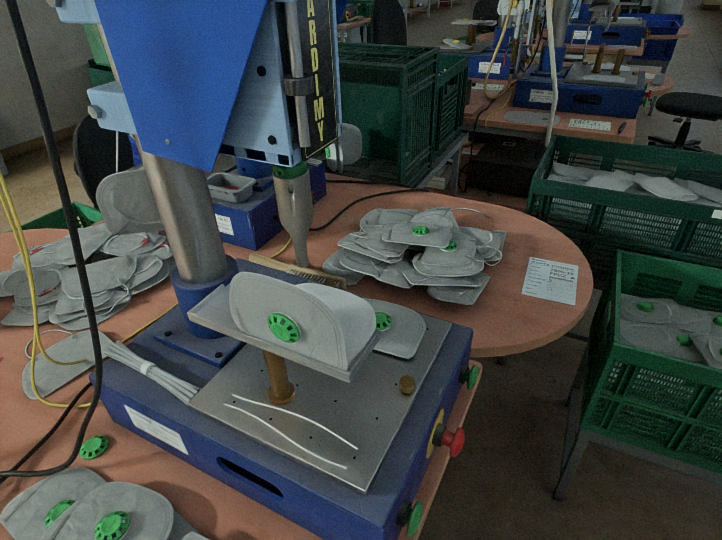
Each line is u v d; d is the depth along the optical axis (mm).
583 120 1819
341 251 1098
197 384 646
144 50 409
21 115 3754
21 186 3303
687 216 1179
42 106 393
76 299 943
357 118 1655
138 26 397
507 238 1132
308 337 480
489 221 1203
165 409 613
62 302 938
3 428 729
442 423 670
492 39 3323
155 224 740
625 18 3085
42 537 567
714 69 5298
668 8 8555
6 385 802
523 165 2046
